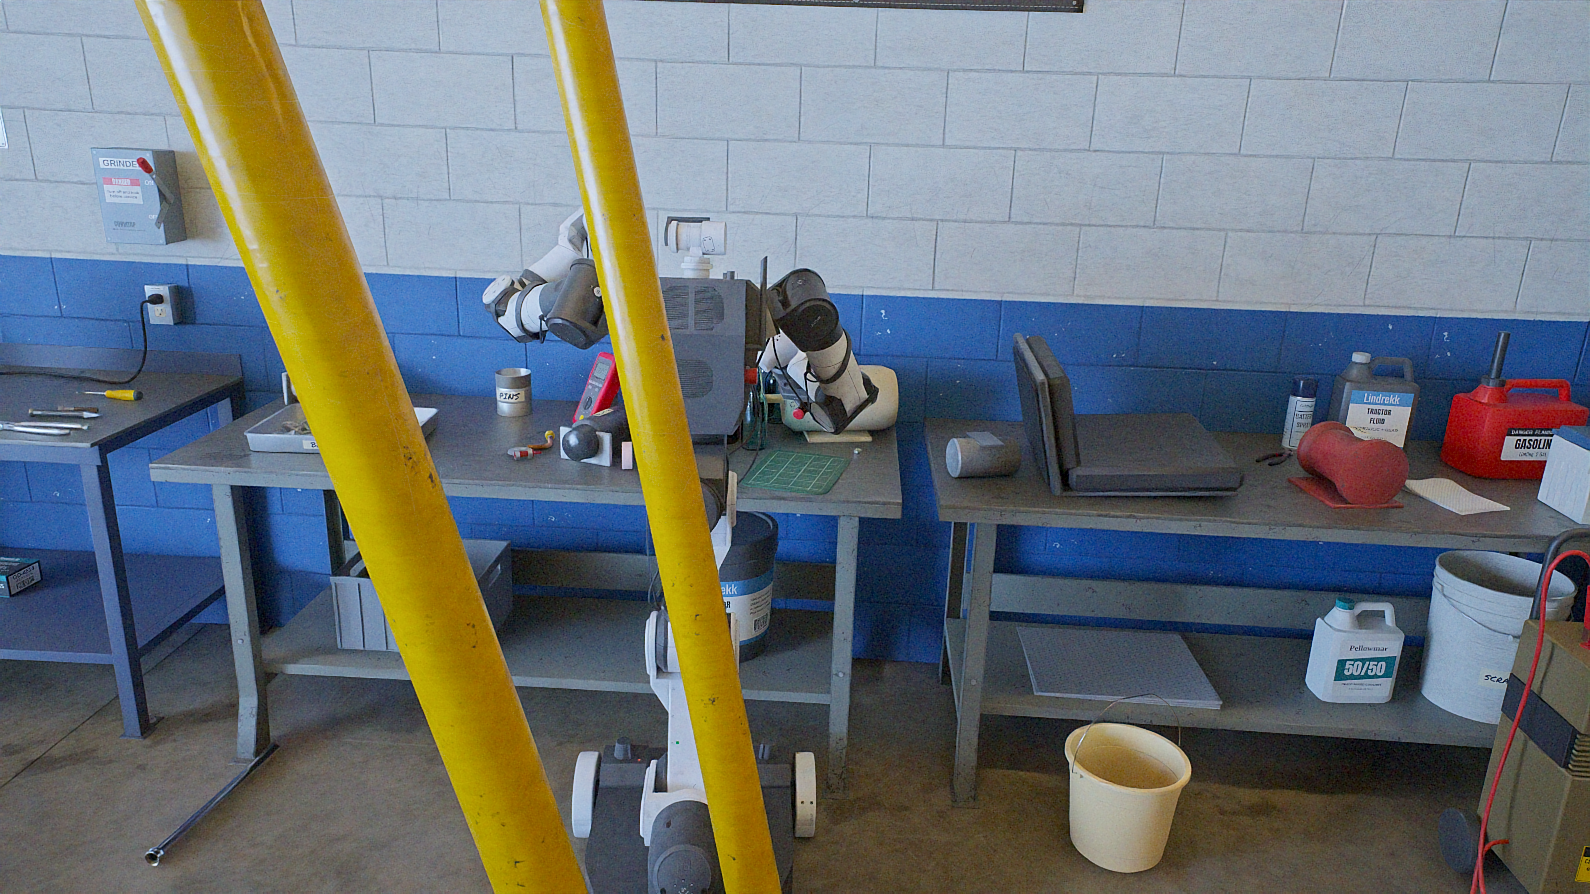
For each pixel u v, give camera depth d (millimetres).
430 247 3290
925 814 2844
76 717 3166
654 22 3062
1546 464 2758
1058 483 2666
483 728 515
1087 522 2612
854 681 3473
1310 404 3081
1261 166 3081
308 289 444
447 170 3218
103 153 3155
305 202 438
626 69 3104
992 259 3200
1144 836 2597
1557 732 2423
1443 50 2968
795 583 3385
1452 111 3012
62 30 3168
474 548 3296
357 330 457
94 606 3271
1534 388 3221
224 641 3603
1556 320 3160
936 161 3128
